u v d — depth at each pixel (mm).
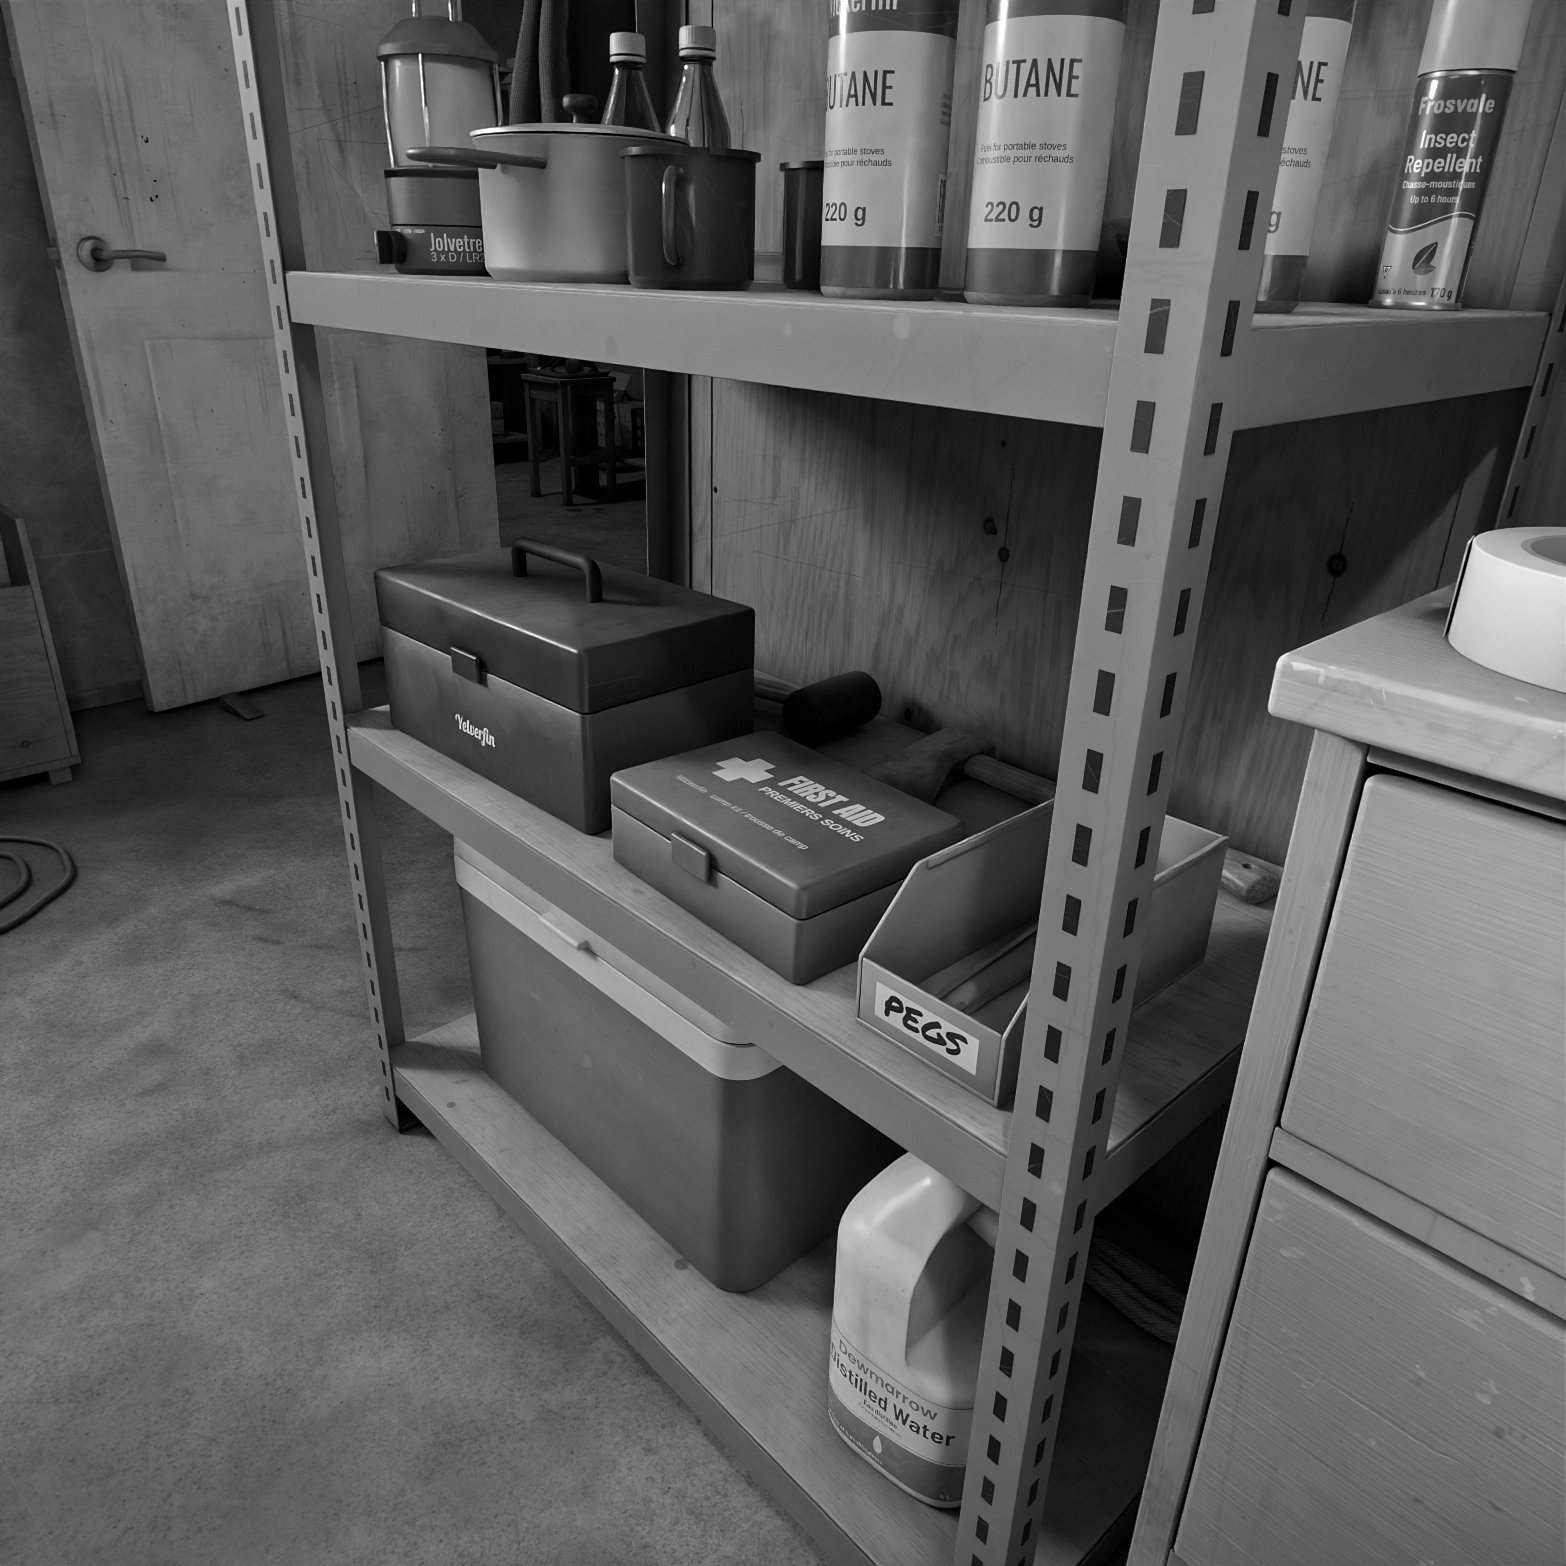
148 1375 1111
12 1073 1509
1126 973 583
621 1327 1091
